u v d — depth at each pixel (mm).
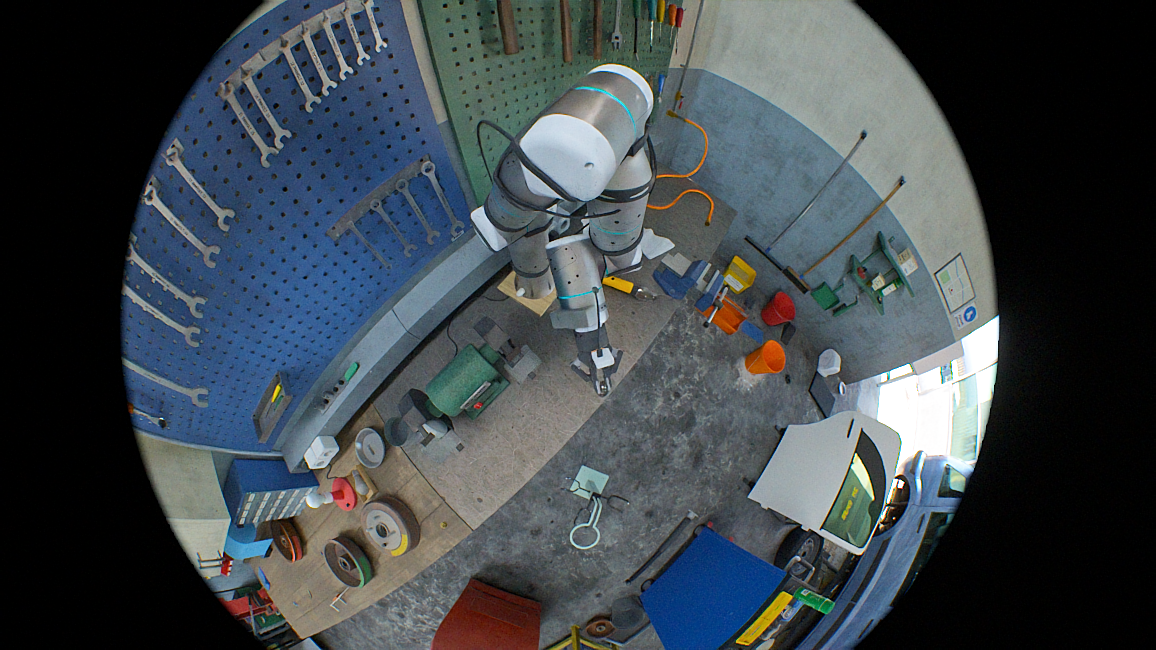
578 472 1458
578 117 172
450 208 603
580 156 181
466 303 917
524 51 384
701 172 1643
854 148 526
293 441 518
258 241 247
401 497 638
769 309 1744
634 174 288
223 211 128
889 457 520
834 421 1074
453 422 752
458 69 334
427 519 615
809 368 1664
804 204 1127
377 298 622
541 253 701
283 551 353
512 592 1087
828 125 598
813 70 401
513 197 318
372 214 451
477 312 902
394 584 479
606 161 193
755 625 297
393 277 626
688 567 920
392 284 639
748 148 1190
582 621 970
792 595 325
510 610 801
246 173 146
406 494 645
